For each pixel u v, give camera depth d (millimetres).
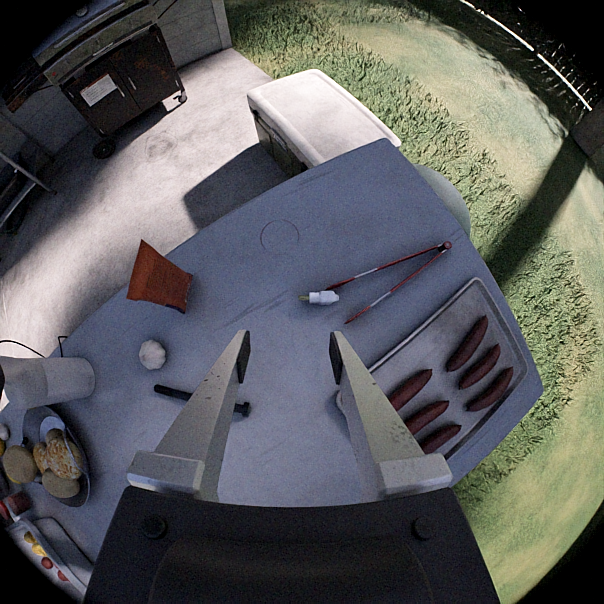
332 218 503
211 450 76
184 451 70
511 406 454
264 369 461
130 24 616
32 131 1006
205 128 1373
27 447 377
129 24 612
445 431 422
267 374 460
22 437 410
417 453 72
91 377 437
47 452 326
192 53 1409
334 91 967
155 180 1315
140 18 621
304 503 425
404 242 499
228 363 120
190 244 491
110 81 888
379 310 479
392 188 516
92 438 428
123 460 425
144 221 1277
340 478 434
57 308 1198
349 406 108
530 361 468
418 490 59
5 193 954
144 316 470
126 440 432
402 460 67
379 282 486
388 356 450
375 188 515
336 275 487
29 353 1149
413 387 428
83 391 410
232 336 468
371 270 467
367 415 91
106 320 467
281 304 478
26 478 311
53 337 1172
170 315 471
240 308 475
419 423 418
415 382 432
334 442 444
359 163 523
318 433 446
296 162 1024
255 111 997
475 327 457
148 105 1232
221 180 1314
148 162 1336
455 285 489
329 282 485
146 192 1304
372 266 490
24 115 840
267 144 1205
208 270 484
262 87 961
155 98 1217
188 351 463
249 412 445
